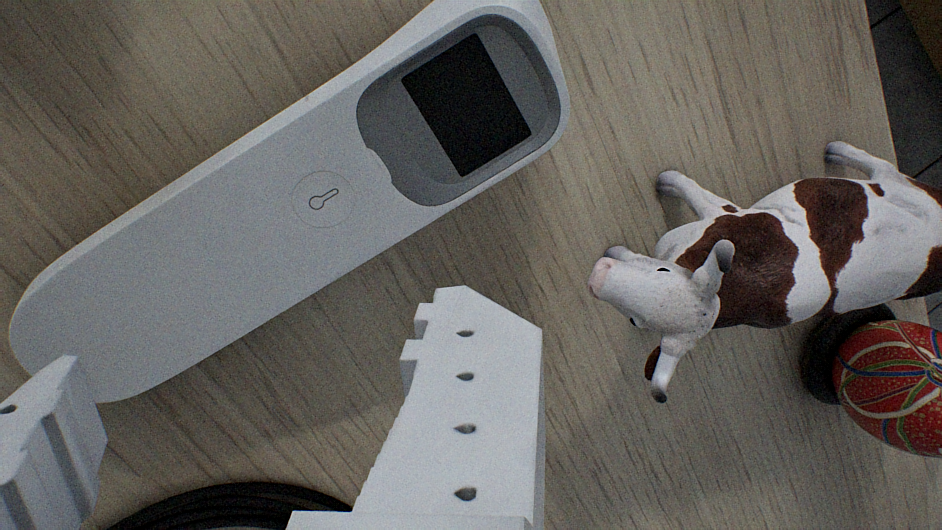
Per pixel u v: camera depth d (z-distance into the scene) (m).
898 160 1.384
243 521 0.239
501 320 0.105
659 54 0.244
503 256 0.247
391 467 0.079
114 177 0.196
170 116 0.196
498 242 0.244
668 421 0.299
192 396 0.223
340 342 0.235
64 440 0.097
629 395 0.287
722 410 0.308
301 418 0.239
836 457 0.346
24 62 0.180
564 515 0.294
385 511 0.073
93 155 0.192
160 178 0.200
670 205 0.265
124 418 0.218
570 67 0.234
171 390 0.220
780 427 0.325
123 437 0.219
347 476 0.252
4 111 0.182
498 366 0.095
